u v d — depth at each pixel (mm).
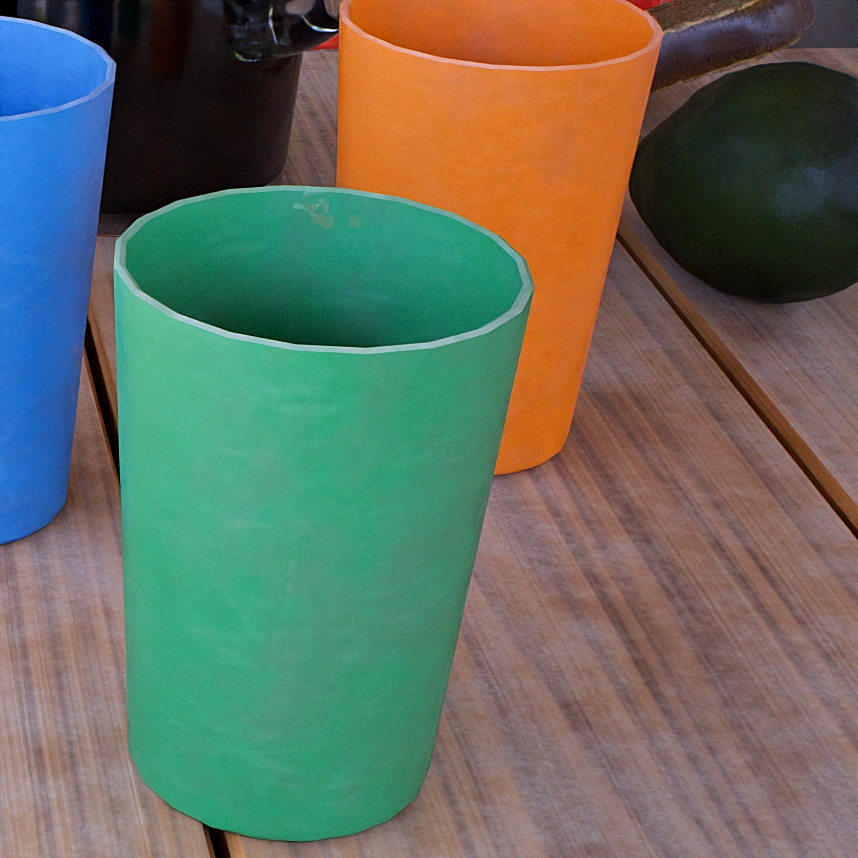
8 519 523
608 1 551
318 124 780
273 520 395
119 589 513
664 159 643
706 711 475
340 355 376
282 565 399
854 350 630
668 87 753
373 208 436
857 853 435
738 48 734
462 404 389
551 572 523
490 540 535
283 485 390
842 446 580
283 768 423
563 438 570
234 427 388
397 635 411
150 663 430
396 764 430
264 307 447
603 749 463
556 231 526
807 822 443
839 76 626
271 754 421
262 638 408
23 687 478
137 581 425
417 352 377
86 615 503
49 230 488
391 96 519
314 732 418
